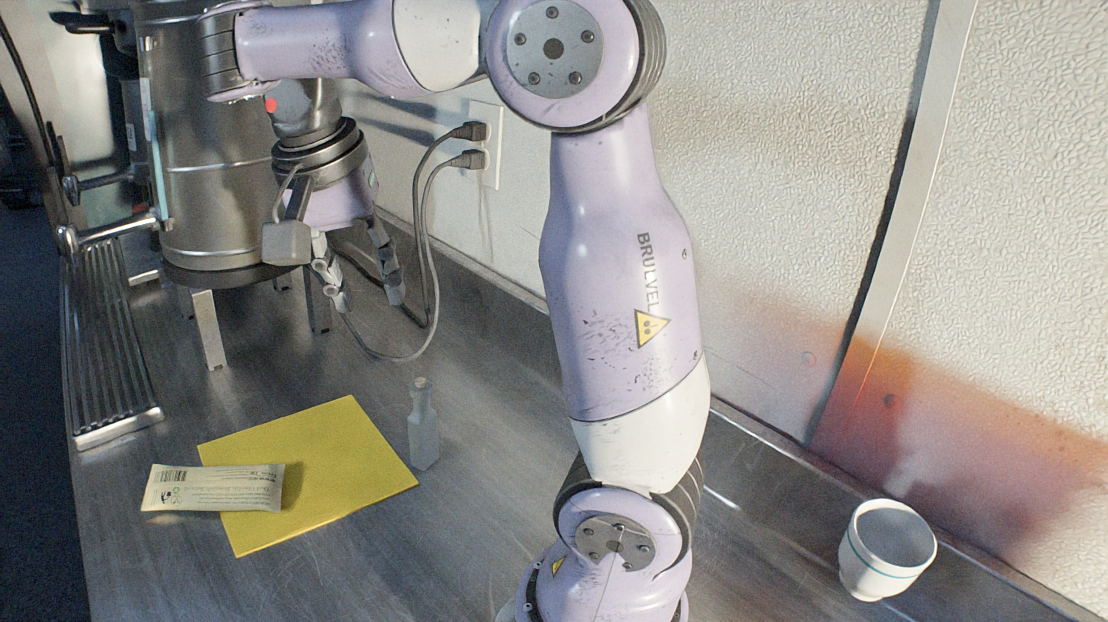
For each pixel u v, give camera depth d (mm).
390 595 455
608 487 277
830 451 511
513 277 800
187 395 649
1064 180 306
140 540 446
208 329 675
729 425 557
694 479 296
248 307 856
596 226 222
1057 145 303
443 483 583
